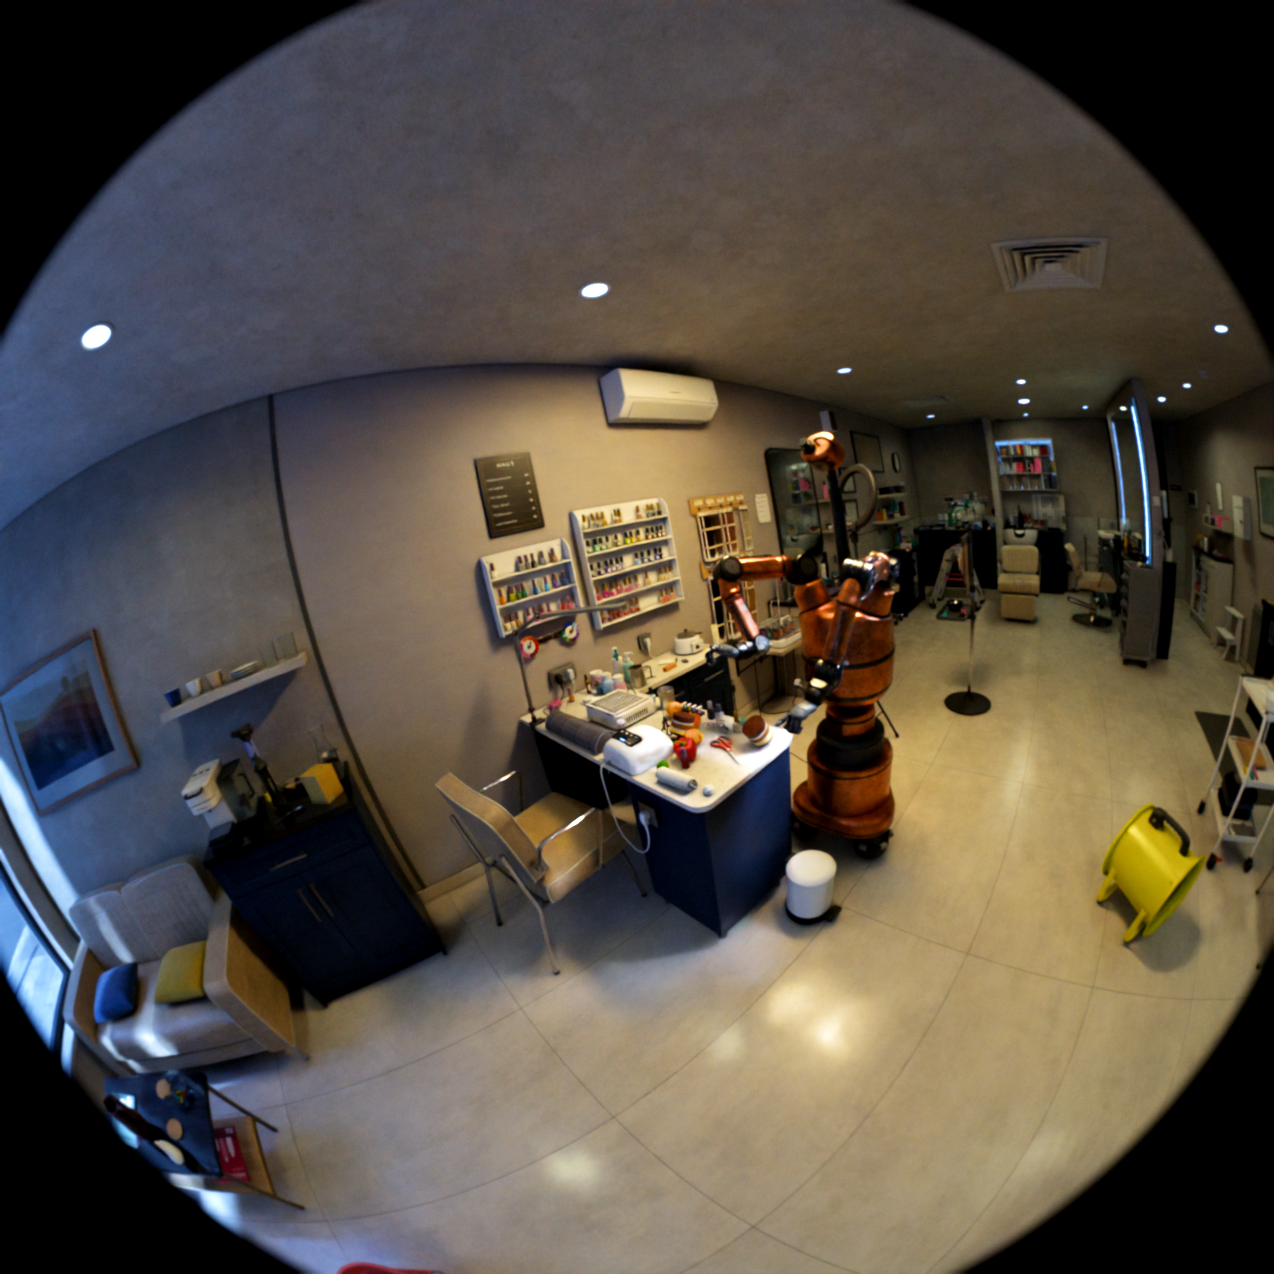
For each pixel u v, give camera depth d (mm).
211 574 1215
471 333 1478
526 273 1131
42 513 491
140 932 738
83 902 531
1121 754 1440
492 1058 1049
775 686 3583
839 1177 436
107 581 855
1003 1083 473
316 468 1450
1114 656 2364
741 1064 941
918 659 3568
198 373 784
